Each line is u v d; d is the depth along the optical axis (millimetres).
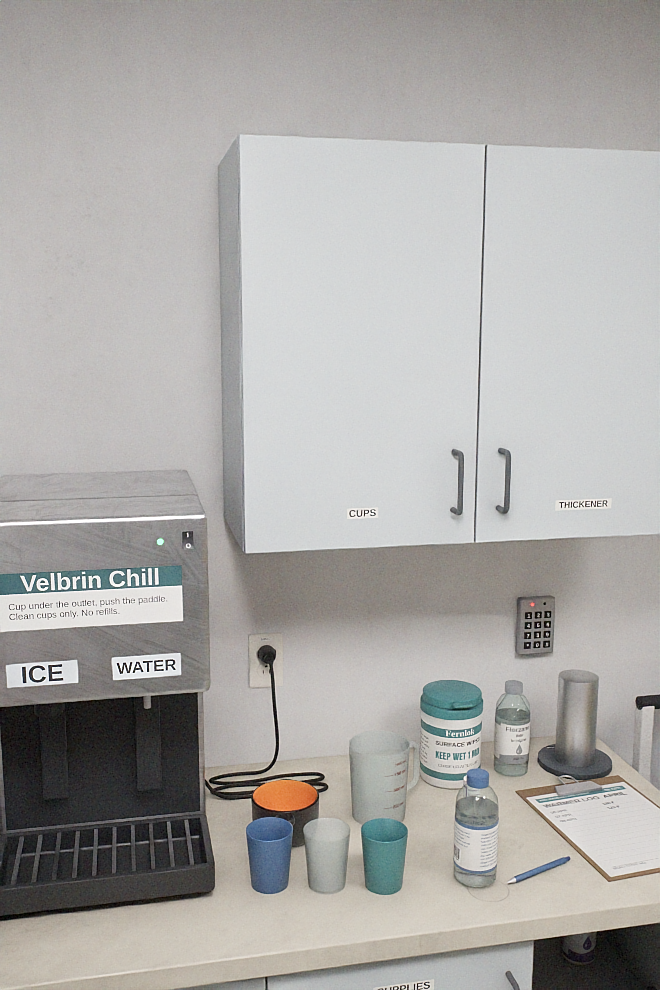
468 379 1615
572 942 1984
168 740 1634
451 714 1850
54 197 1732
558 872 1598
